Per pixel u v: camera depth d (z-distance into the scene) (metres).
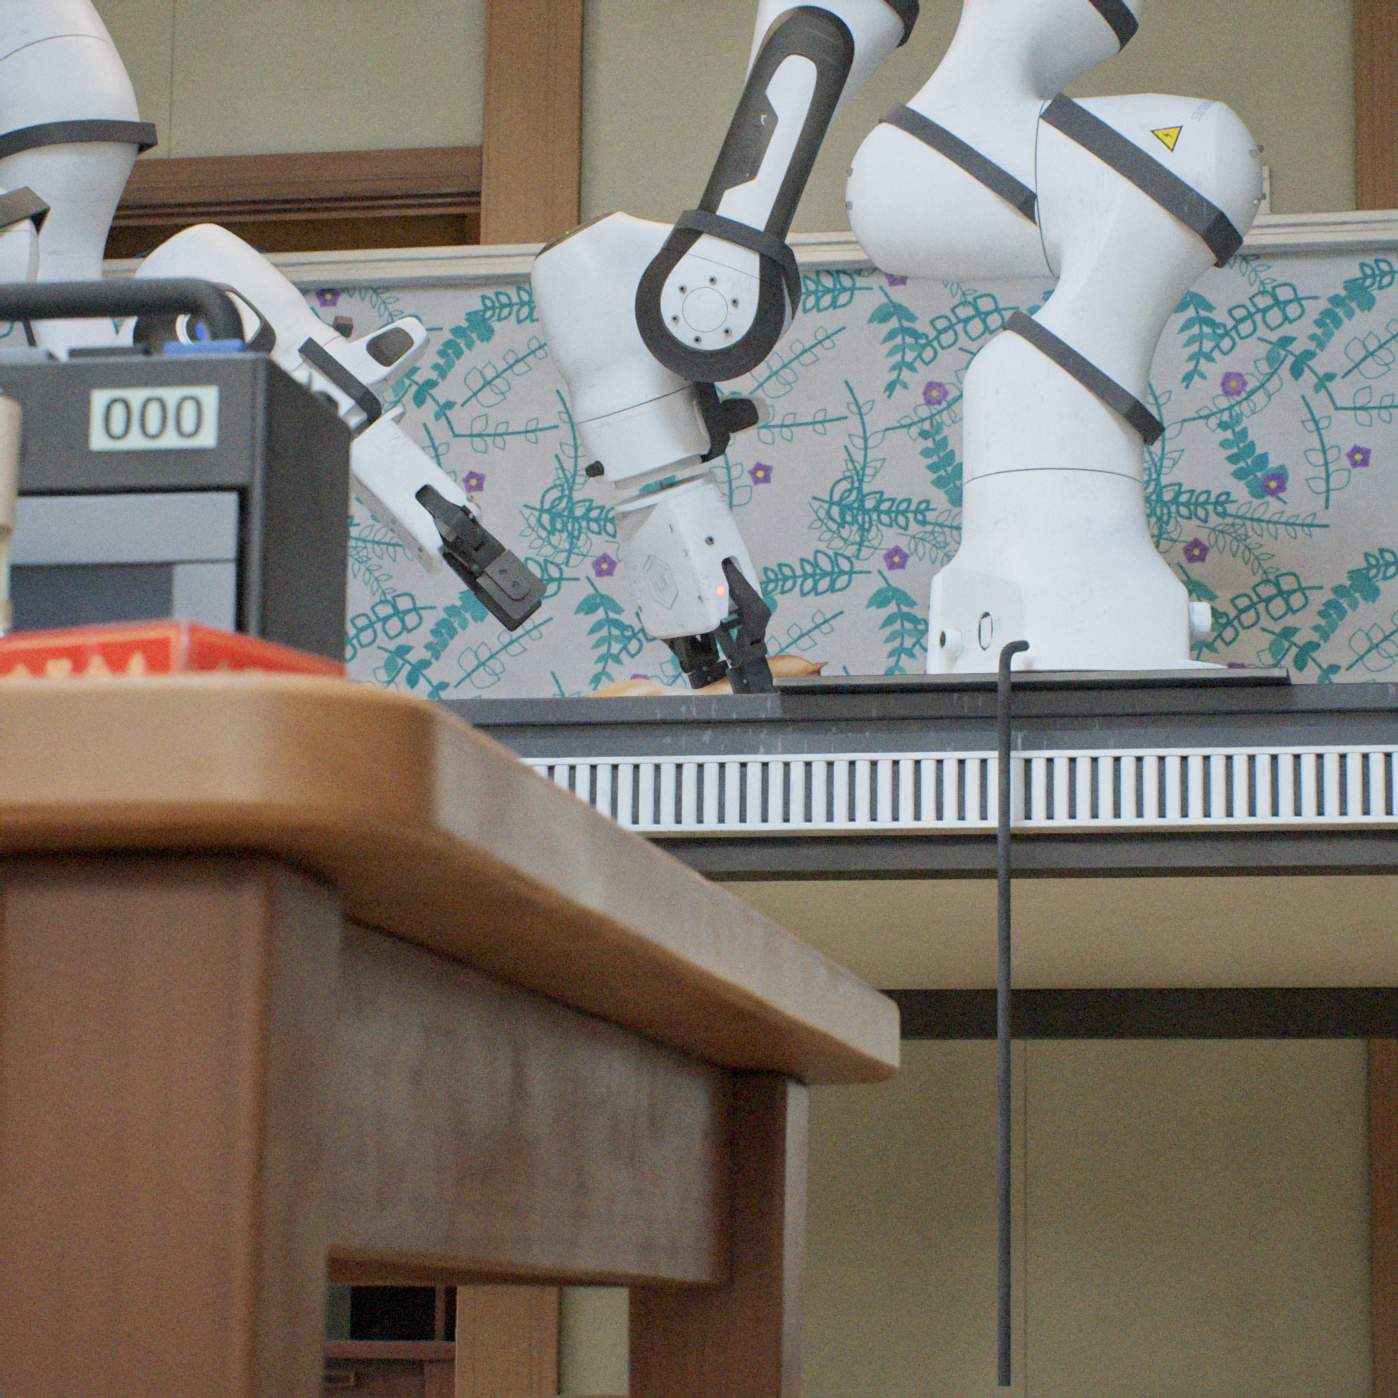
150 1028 0.768
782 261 2.678
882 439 3.691
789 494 3.699
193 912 0.770
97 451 1.067
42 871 0.776
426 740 0.763
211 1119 0.763
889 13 2.704
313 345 2.794
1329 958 3.229
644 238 2.780
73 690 0.748
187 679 0.745
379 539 3.765
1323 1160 3.948
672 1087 1.270
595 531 3.728
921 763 2.285
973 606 2.396
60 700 0.748
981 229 2.458
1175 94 4.150
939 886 2.756
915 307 3.706
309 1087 0.794
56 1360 0.761
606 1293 4.051
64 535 1.064
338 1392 6.932
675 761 2.307
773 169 2.671
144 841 0.765
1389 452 3.603
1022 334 2.427
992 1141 4.008
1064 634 2.314
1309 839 2.274
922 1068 4.032
